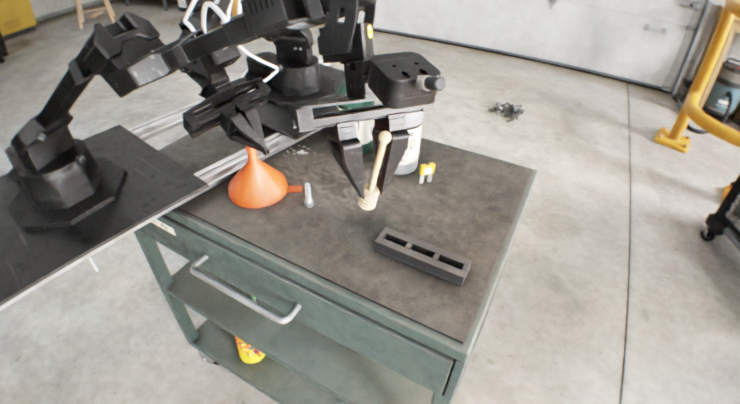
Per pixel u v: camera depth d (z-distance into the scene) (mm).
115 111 2786
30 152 584
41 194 612
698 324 1420
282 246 647
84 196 659
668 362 1297
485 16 3809
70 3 5486
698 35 2943
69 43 4225
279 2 348
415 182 798
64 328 1358
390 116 400
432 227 691
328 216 709
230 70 3435
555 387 1244
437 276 601
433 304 561
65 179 620
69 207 641
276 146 871
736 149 2570
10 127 2603
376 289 581
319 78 1031
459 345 514
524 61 3803
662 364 1292
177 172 745
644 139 2618
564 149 2468
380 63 307
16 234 595
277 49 996
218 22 670
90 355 1281
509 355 1341
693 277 1617
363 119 393
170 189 702
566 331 1417
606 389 1230
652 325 1427
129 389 1198
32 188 603
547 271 1653
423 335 529
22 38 4548
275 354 871
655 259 1708
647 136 2655
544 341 1384
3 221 618
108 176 716
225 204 730
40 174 594
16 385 1156
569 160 2365
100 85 3186
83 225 619
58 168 608
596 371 1284
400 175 817
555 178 2208
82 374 1222
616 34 3312
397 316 549
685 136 2685
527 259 1708
